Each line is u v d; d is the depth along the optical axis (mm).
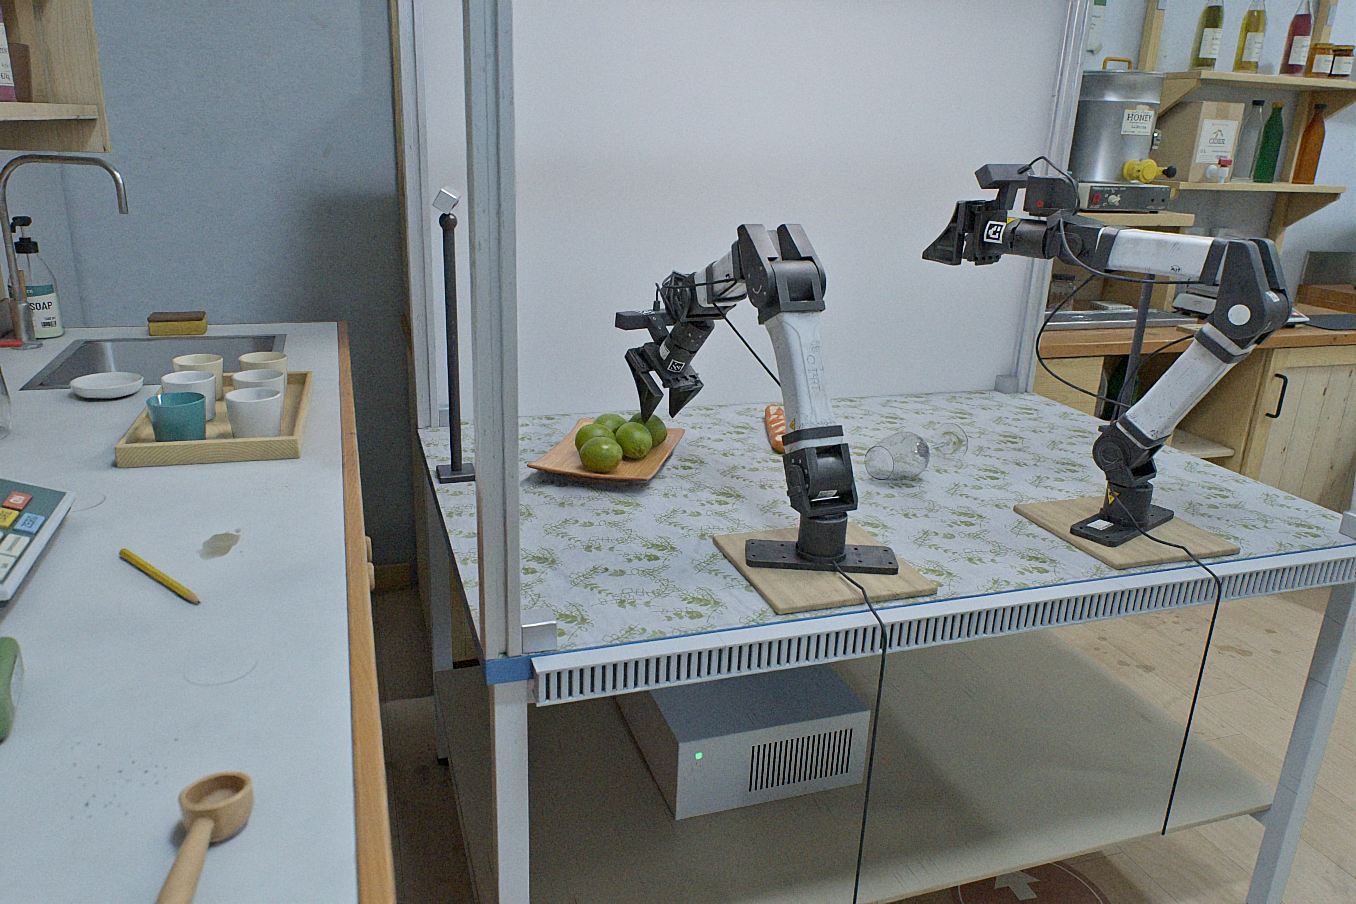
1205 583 1338
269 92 2329
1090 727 1877
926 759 1761
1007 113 2062
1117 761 1777
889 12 1909
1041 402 2179
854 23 1893
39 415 1312
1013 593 1262
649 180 1858
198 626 794
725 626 1143
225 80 2293
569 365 1921
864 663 2072
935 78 1984
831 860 1507
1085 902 1754
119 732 656
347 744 653
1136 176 2772
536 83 1739
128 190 2299
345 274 2511
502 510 1013
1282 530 1499
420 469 2391
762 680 1719
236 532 971
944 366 2208
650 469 1587
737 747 1575
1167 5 3039
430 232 1720
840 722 1629
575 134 1788
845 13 1882
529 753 1734
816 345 1289
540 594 1203
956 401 2159
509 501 1002
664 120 1832
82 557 906
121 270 2346
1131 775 1739
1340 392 2953
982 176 1474
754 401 2079
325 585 871
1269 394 2850
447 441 1758
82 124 1708
